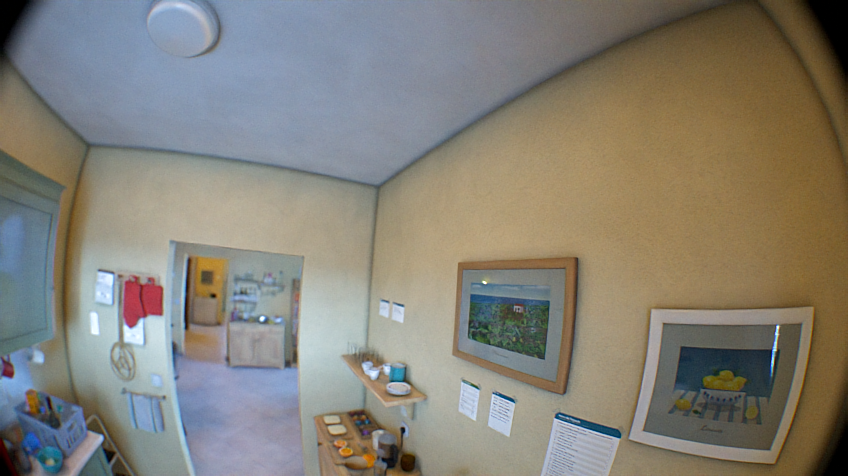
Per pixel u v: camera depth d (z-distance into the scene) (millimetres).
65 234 726
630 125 508
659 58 396
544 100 760
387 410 1497
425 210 1371
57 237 641
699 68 304
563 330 629
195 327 5828
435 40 648
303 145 1355
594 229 605
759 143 212
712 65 269
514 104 882
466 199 1090
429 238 1308
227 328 4275
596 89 587
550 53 623
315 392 1652
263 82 802
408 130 1201
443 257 1188
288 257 5043
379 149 1410
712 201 335
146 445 901
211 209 1394
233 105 915
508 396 768
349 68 779
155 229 1179
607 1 371
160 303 1154
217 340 5252
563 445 556
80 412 427
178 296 3799
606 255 569
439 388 1089
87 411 658
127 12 252
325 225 1797
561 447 559
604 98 567
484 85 837
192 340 4733
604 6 390
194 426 1923
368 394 1785
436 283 1212
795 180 140
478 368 910
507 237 876
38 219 352
